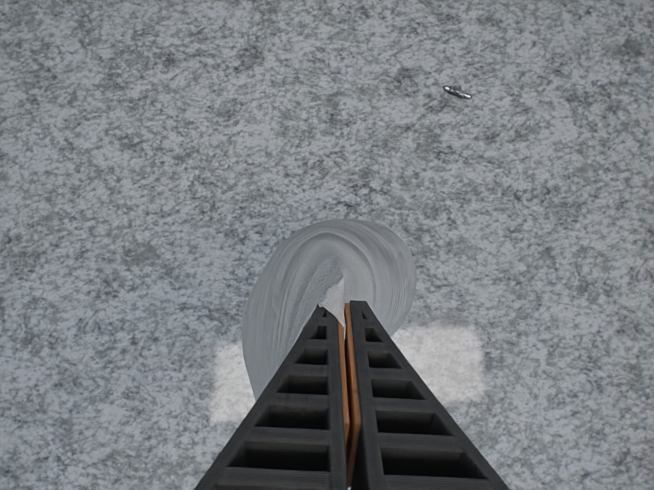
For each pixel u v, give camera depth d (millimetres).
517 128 546
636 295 518
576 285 519
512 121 547
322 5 569
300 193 535
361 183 537
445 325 513
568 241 527
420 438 83
